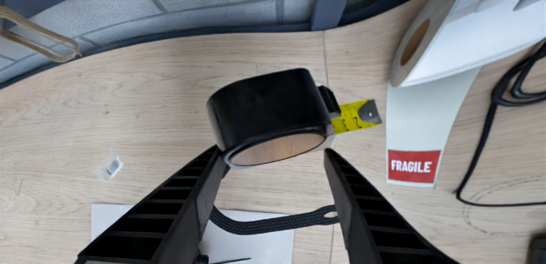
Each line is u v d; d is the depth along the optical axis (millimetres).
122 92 565
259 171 482
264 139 132
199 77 496
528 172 321
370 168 394
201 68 491
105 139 596
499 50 287
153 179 564
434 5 298
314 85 117
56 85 633
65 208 661
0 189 754
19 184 717
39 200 693
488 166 329
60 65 622
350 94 385
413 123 350
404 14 343
